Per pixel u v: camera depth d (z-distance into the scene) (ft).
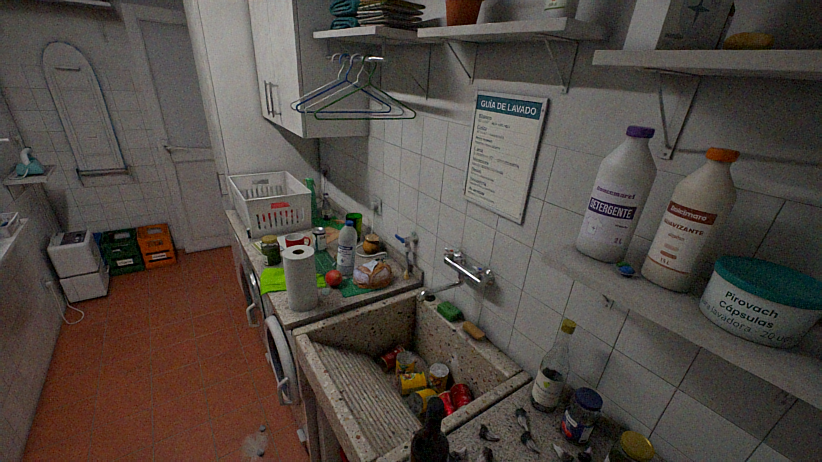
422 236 4.970
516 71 3.144
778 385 1.546
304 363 3.918
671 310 1.912
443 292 4.830
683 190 1.940
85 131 8.870
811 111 1.775
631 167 2.097
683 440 2.620
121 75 8.970
